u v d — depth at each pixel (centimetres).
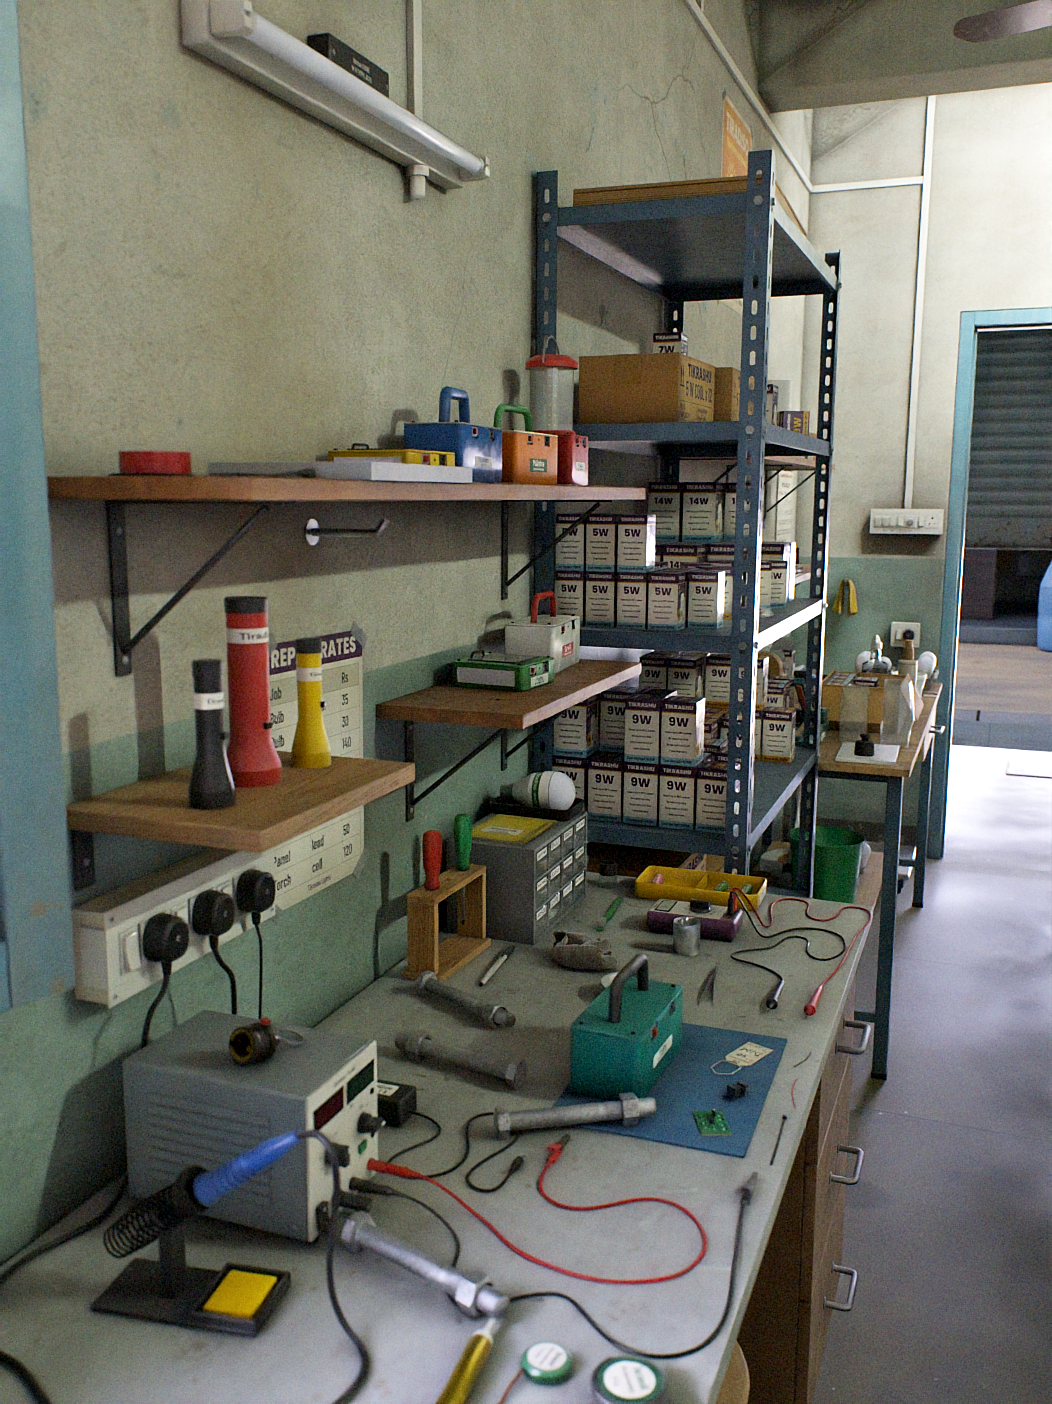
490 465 173.7
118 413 118.3
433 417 182.1
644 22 265.9
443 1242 113.3
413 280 173.4
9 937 92.3
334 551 157.8
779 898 210.7
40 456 90.4
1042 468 683.2
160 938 118.8
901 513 477.8
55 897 95.1
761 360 202.3
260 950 137.9
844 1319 219.2
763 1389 179.4
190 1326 101.6
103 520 117.3
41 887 94.0
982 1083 307.6
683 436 209.1
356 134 153.6
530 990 170.9
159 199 121.9
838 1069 190.2
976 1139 280.8
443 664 191.0
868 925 200.9
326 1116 112.2
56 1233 114.6
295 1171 110.7
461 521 193.8
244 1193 113.0
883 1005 306.0
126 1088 116.5
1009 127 448.7
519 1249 111.8
